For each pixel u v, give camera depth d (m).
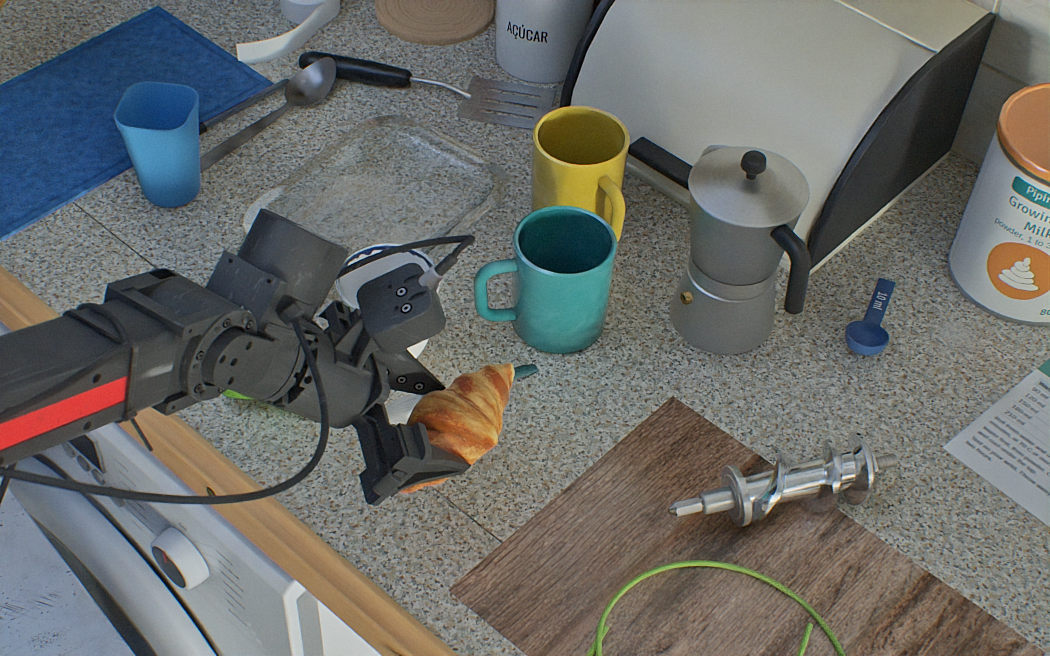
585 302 1.160
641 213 1.324
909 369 1.212
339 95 1.417
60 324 0.787
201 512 1.161
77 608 1.093
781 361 1.211
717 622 1.040
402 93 1.423
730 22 1.286
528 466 1.127
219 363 0.842
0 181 1.308
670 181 1.332
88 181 1.313
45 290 1.229
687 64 1.293
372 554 1.068
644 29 1.315
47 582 1.107
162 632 1.336
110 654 1.069
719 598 1.054
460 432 1.031
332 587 1.059
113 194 1.310
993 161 1.190
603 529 1.089
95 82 1.407
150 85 1.264
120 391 0.793
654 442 1.147
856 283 1.276
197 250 1.268
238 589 1.189
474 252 1.281
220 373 0.848
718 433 1.155
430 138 1.380
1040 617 1.057
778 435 1.159
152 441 1.157
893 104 1.211
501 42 1.431
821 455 1.147
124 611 1.355
